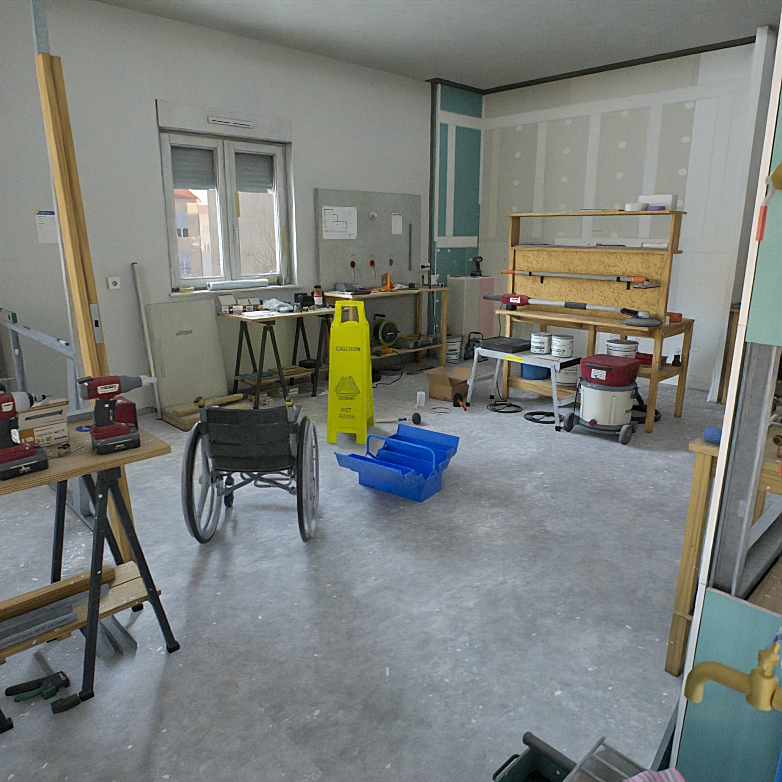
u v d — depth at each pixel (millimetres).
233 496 3191
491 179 6834
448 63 5483
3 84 3713
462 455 3901
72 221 2331
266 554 2691
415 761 1629
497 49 5054
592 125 5870
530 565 2606
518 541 2810
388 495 3303
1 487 1515
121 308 4476
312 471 3033
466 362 6716
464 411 4867
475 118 6683
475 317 6896
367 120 5732
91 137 4118
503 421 4609
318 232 5517
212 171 4949
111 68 4121
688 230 5399
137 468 3669
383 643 2106
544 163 6318
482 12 4202
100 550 1782
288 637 2136
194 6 4086
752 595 1193
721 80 4994
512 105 6471
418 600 2356
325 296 5656
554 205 6322
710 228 5263
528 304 4732
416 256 6440
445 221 6657
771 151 948
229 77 4715
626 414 4143
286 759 1634
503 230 6839
